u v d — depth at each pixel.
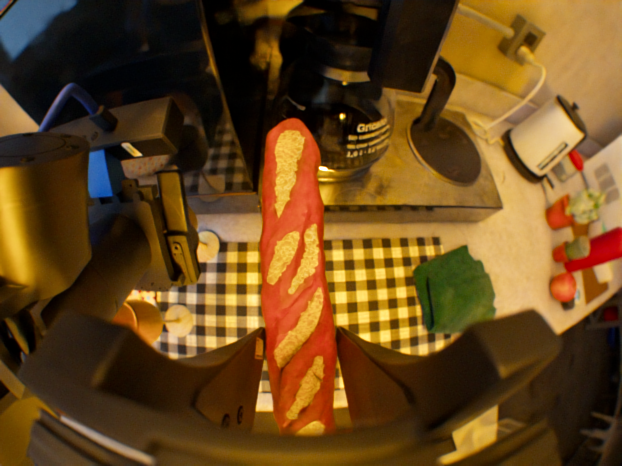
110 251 0.108
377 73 0.091
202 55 0.113
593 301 0.348
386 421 0.052
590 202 0.291
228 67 0.150
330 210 0.318
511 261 0.374
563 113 0.275
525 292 0.353
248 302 0.327
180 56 0.110
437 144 0.348
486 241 0.384
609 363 0.968
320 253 0.129
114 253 0.110
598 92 0.277
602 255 0.257
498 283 0.358
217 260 0.344
